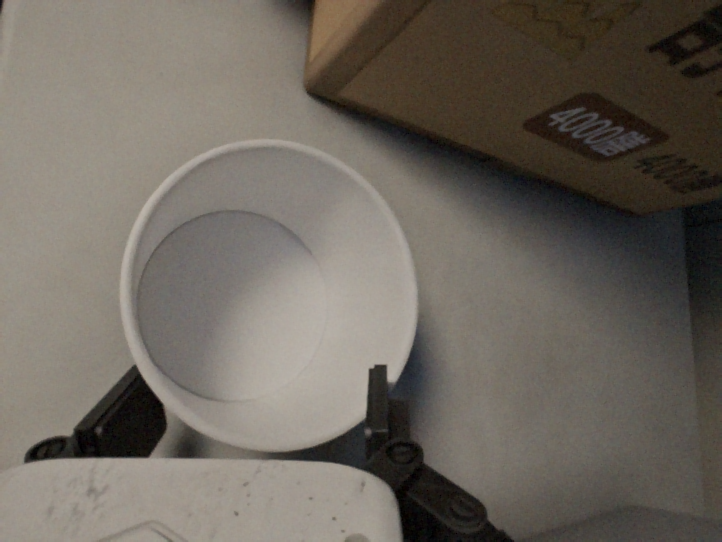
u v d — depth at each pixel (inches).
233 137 9.64
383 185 11.48
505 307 13.15
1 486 4.09
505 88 9.74
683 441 17.10
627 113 10.33
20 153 7.71
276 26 10.49
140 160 8.66
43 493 3.98
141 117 8.76
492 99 10.17
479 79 9.51
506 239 13.52
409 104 10.59
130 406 6.25
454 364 11.94
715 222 21.43
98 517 3.71
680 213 19.13
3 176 7.55
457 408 11.81
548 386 13.67
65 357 7.68
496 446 12.33
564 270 14.73
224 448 8.79
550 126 11.09
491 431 12.30
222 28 9.81
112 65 8.61
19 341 7.39
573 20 7.76
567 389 14.09
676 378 17.38
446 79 9.58
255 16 10.25
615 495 14.66
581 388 14.44
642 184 13.93
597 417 14.67
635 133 11.13
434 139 12.31
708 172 12.86
